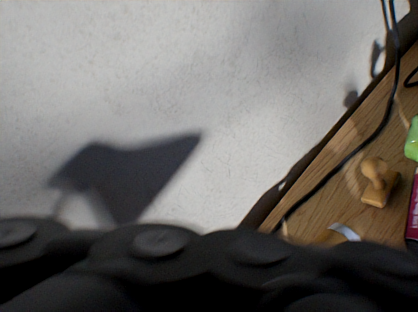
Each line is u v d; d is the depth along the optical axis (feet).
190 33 1.417
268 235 0.176
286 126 1.966
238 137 1.768
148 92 1.387
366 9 2.035
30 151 1.205
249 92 1.713
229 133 1.721
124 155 1.413
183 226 0.177
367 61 2.212
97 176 1.373
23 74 1.125
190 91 1.504
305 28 1.800
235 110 1.696
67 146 1.269
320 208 1.884
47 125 1.209
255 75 1.700
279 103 1.869
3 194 1.203
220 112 1.643
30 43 1.111
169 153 1.542
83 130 1.283
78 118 1.260
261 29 1.631
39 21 1.108
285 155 2.047
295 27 1.756
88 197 1.380
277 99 1.849
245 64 1.640
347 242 0.185
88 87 1.246
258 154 1.902
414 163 1.800
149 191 1.544
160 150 1.508
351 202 1.823
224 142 1.721
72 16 1.154
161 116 1.457
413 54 2.253
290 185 2.173
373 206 1.757
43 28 1.119
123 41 1.269
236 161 1.816
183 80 1.465
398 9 2.210
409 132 1.492
